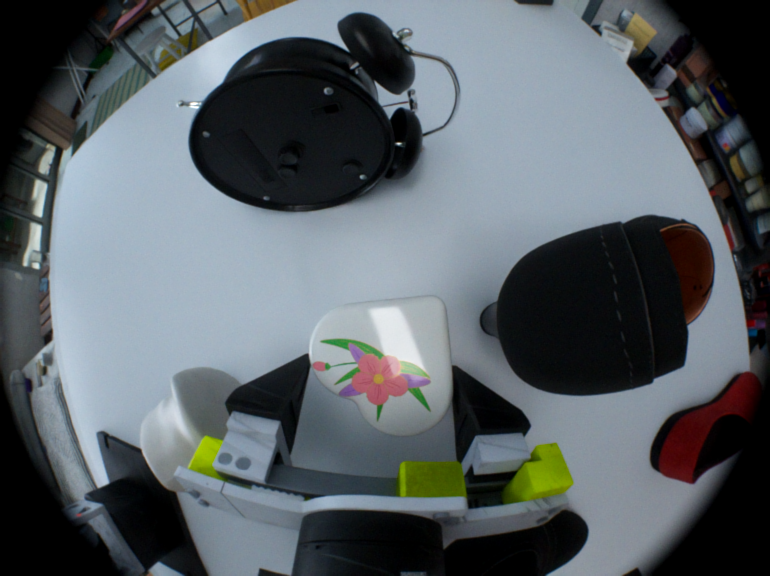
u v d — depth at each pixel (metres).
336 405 0.187
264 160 0.153
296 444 0.184
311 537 0.067
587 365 0.060
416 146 0.166
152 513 0.155
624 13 0.290
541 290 0.074
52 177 1.462
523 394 0.179
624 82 0.212
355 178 0.181
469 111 0.213
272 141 0.140
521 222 0.197
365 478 0.095
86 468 0.656
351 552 0.059
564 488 0.081
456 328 0.189
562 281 0.068
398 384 0.144
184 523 0.172
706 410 0.133
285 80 0.104
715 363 0.160
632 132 0.202
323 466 0.181
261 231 0.209
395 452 0.180
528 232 0.195
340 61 0.121
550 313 0.069
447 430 0.180
